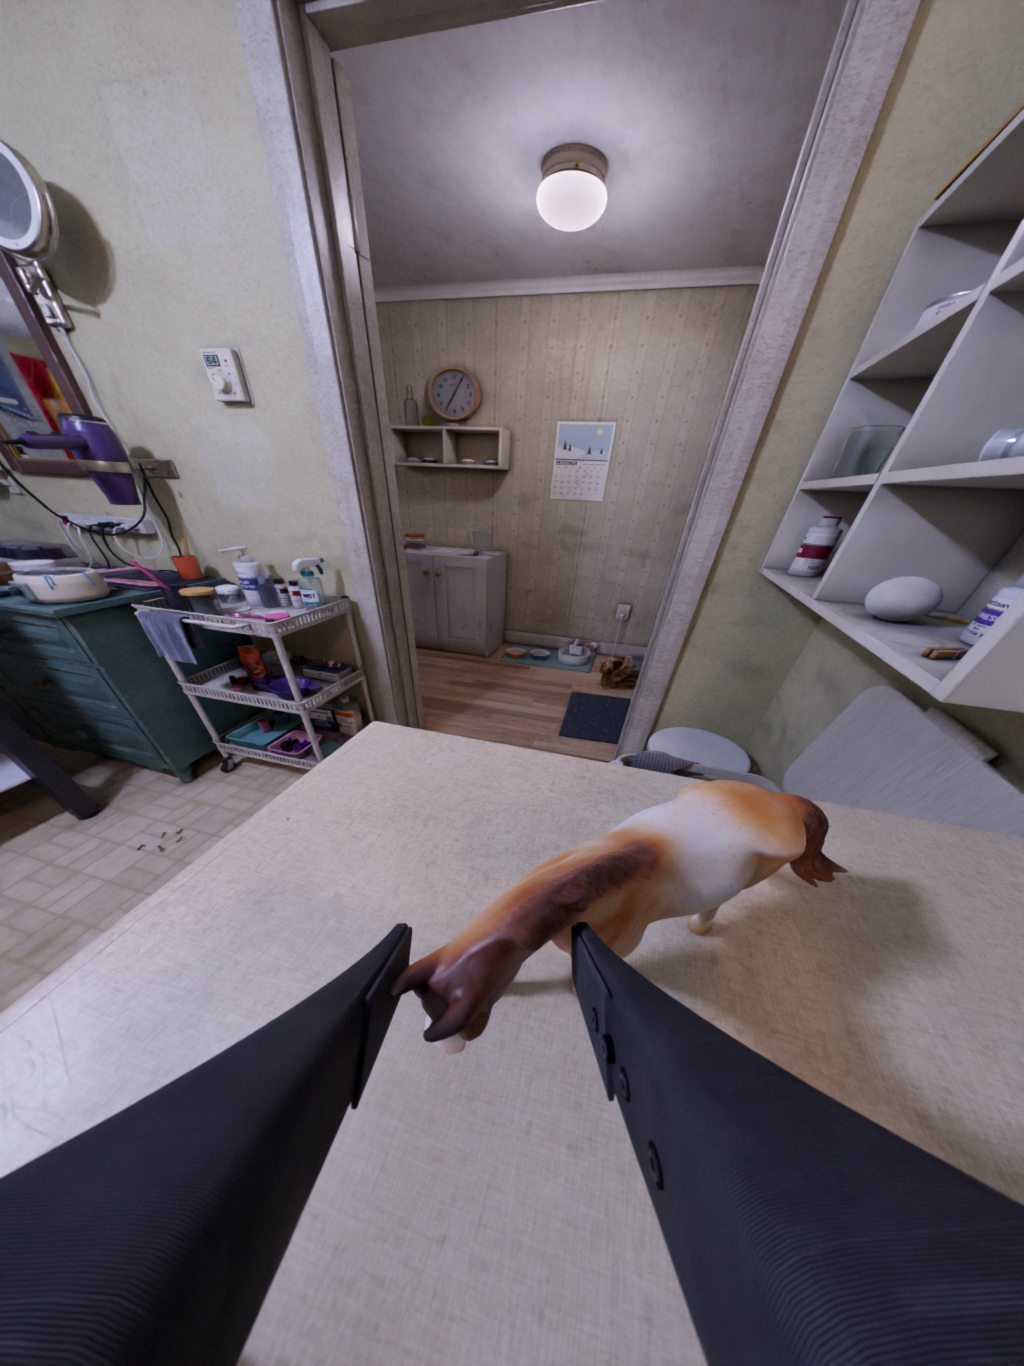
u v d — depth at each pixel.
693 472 1.961
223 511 1.172
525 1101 0.158
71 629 0.986
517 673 2.348
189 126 0.712
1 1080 0.156
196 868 0.244
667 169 1.089
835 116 0.545
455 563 2.191
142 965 0.195
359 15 0.637
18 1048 0.165
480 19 0.646
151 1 0.639
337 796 0.306
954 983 0.205
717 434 0.824
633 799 0.318
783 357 0.691
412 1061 0.167
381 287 1.813
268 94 0.657
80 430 0.954
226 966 0.196
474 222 1.345
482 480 2.222
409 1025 0.178
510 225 1.351
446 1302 0.118
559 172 1.054
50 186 0.813
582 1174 0.141
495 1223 0.131
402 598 1.351
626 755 0.873
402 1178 0.139
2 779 1.087
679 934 0.221
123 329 0.941
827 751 0.702
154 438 1.088
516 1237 0.129
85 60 0.695
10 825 1.185
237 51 0.647
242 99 0.677
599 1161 0.144
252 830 0.273
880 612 0.480
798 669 0.994
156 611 1.035
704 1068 0.054
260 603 1.214
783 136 0.974
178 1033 0.172
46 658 1.095
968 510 0.485
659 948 0.214
